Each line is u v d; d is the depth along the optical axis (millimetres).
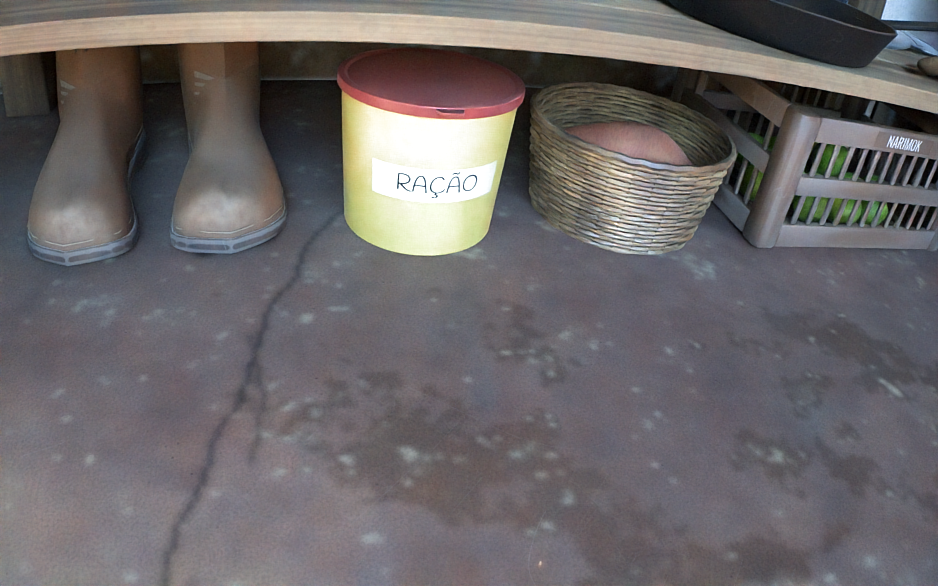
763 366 568
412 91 570
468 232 645
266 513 397
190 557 364
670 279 663
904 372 585
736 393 536
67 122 597
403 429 468
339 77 580
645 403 515
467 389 507
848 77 535
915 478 471
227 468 420
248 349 512
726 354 576
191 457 422
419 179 587
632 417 501
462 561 388
